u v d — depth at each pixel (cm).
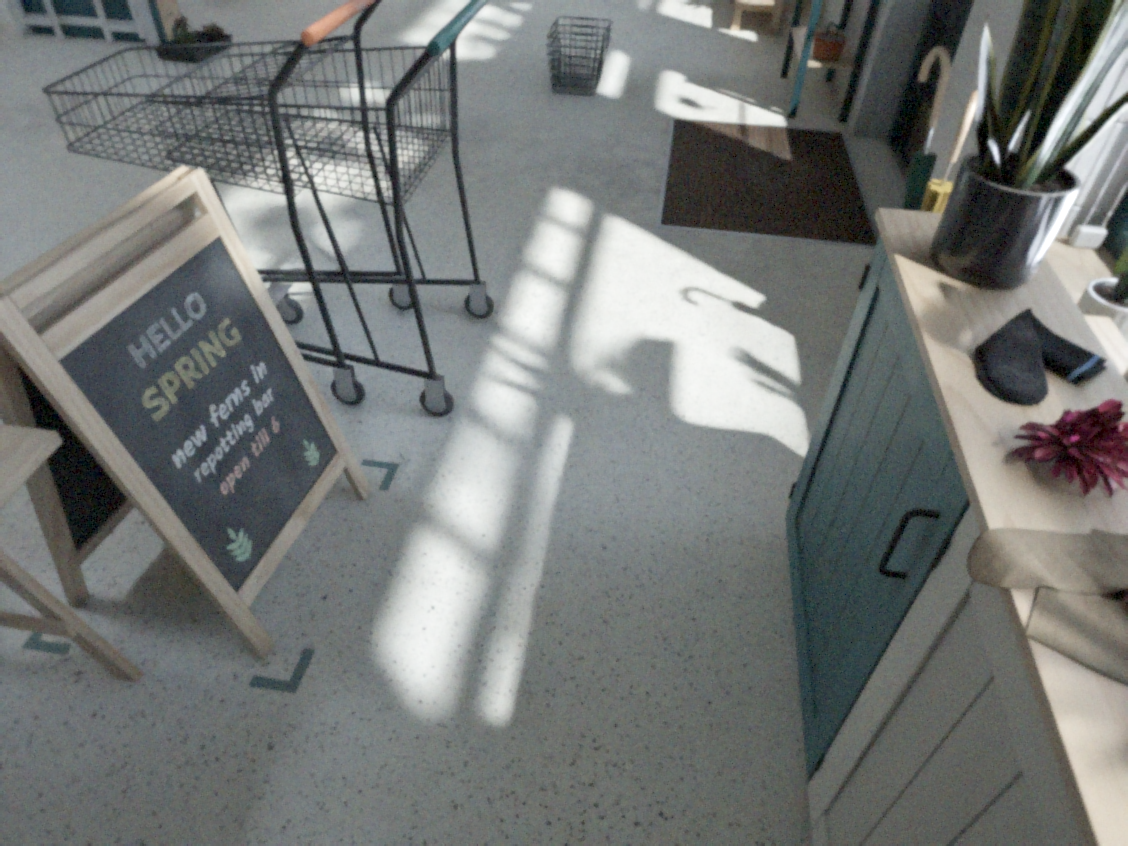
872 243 294.5
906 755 92.7
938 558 87.8
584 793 136.8
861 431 128.0
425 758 140.8
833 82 440.1
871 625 108.9
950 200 108.0
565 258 280.8
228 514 146.2
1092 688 61.7
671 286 267.8
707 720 147.7
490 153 351.8
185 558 135.7
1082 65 92.9
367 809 133.8
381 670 154.0
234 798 134.7
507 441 205.8
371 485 192.3
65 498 144.0
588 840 130.9
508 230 296.0
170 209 142.1
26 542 176.1
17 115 372.4
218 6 533.6
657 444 206.4
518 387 223.3
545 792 136.8
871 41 363.8
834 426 145.9
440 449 202.8
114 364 123.3
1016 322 94.7
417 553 176.5
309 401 168.8
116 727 143.8
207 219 141.1
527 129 375.1
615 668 155.6
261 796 135.0
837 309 259.3
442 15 530.3
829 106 410.7
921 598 92.2
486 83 425.1
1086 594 68.7
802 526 162.0
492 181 329.1
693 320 252.1
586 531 182.7
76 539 153.1
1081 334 100.2
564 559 176.3
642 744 143.8
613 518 186.1
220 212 144.1
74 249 117.3
